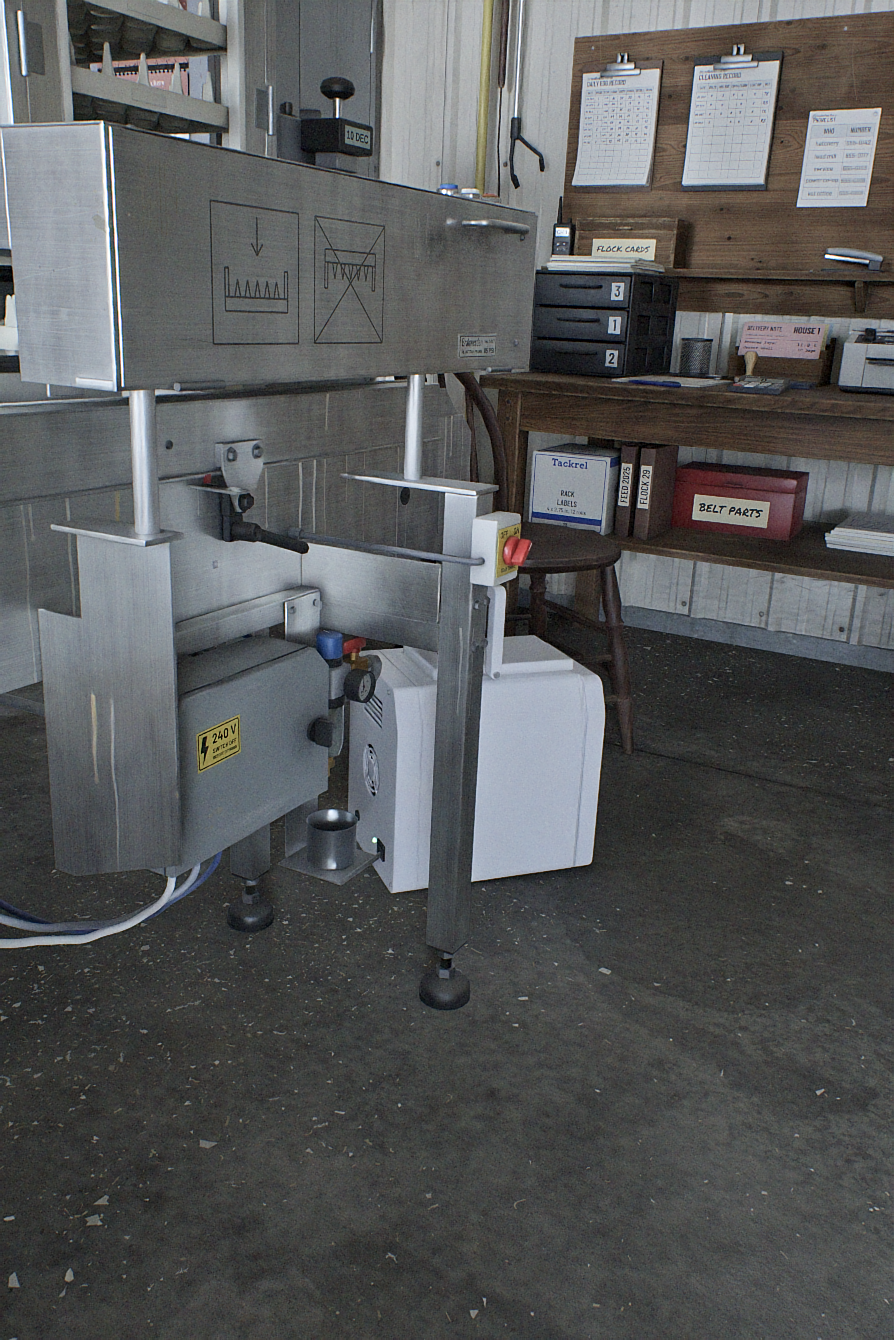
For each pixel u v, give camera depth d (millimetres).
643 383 2611
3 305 1434
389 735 1791
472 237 1354
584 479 2748
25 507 1087
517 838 1885
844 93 2852
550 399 2700
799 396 2434
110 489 1151
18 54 1025
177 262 945
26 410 1066
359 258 1165
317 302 1118
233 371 1030
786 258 3010
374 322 1209
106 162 870
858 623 3166
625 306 2764
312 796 1398
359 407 1519
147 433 987
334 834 1485
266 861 1724
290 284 1077
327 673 1376
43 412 1069
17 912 1176
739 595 3332
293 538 1453
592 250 3148
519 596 3669
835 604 3200
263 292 1046
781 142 2949
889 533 2659
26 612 1111
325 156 1436
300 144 1433
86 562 1071
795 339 2841
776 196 2985
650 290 2871
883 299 2920
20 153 913
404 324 1261
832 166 2902
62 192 901
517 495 2815
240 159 988
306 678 1339
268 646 1341
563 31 3188
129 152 881
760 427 2475
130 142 880
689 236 3118
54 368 953
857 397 2474
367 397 1531
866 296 2927
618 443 3399
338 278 1140
